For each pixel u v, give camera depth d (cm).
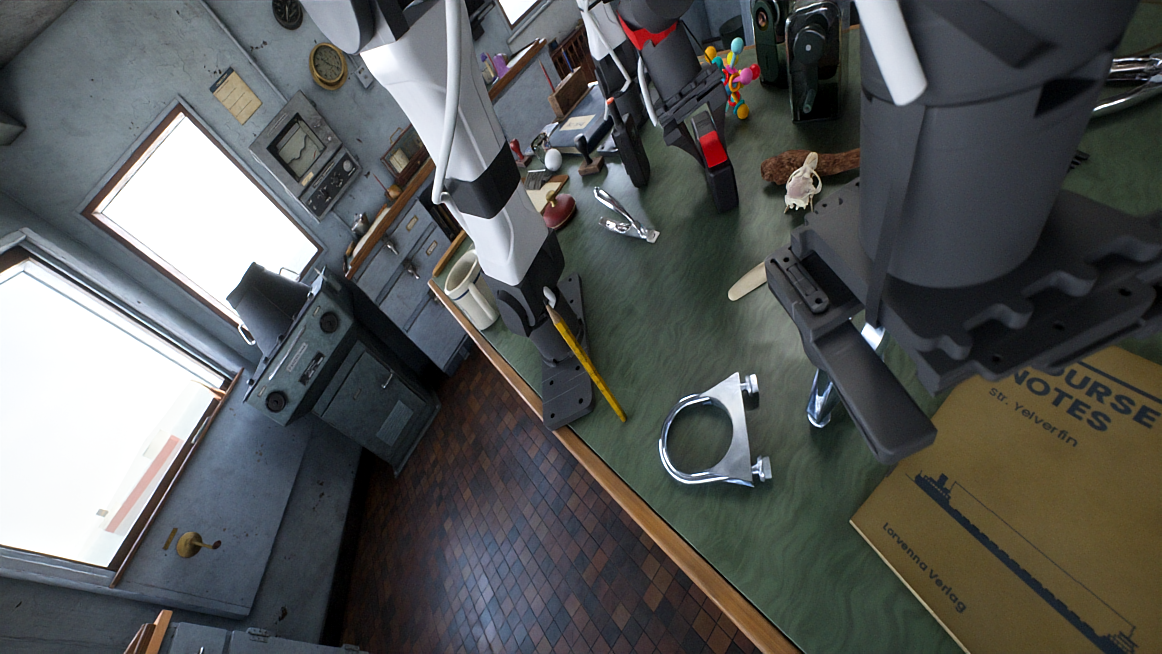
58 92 106.5
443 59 19.4
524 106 204.1
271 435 166.9
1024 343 8.1
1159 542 12.2
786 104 46.2
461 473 173.9
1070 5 5.1
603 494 126.0
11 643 75.1
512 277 31.7
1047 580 13.8
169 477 121.7
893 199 9.1
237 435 150.5
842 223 13.6
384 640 143.9
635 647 93.2
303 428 186.6
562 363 43.3
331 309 153.0
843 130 37.6
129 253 131.5
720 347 33.4
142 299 135.8
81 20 105.8
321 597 162.8
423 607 142.2
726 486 26.6
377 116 190.9
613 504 121.7
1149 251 7.1
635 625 96.5
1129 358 15.4
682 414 32.2
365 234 184.2
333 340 156.8
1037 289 8.4
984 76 6.3
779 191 38.8
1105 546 13.1
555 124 93.9
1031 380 17.6
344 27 15.7
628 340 40.7
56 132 108.6
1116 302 7.2
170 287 145.1
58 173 111.5
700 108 58.7
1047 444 16.0
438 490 177.1
